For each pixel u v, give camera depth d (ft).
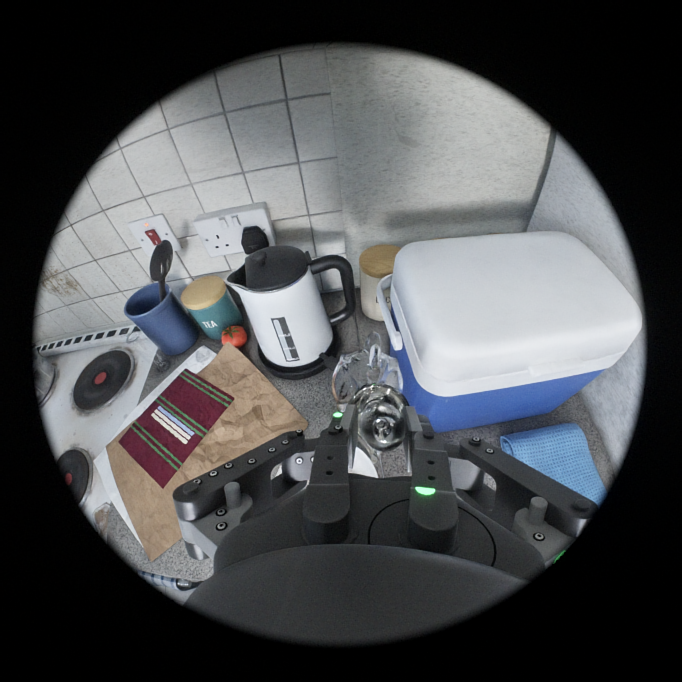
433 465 0.279
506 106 1.255
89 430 1.726
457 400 1.086
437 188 1.670
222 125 1.275
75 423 1.770
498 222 1.892
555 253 1.081
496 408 1.234
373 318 2.012
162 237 1.715
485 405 1.178
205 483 0.276
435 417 1.239
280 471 1.222
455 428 1.423
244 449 1.506
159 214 1.593
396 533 0.211
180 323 1.889
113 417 1.782
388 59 1.084
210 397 1.734
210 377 1.839
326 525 0.193
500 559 0.173
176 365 1.950
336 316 1.794
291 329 1.477
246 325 2.134
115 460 1.513
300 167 1.513
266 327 1.471
